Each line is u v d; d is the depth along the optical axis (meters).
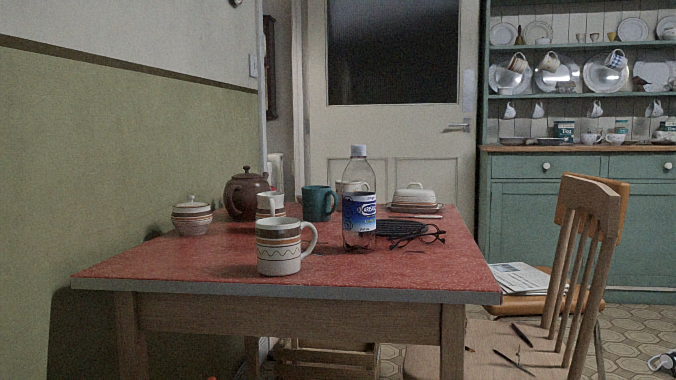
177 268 0.923
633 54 2.941
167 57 1.305
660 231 2.677
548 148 2.664
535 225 2.768
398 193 1.485
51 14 0.882
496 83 3.038
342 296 0.816
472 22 2.930
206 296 0.921
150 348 1.230
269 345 2.237
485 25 2.864
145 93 1.198
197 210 1.179
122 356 0.951
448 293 0.790
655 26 2.904
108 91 1.051
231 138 1.780
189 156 1.441
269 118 3.344
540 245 2.778
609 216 0.947
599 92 2.942
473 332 1.316
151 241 1.142
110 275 0.884
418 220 1.348
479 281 0.825
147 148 1.209
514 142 2.744
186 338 1.430
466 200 3.075
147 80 1.207
